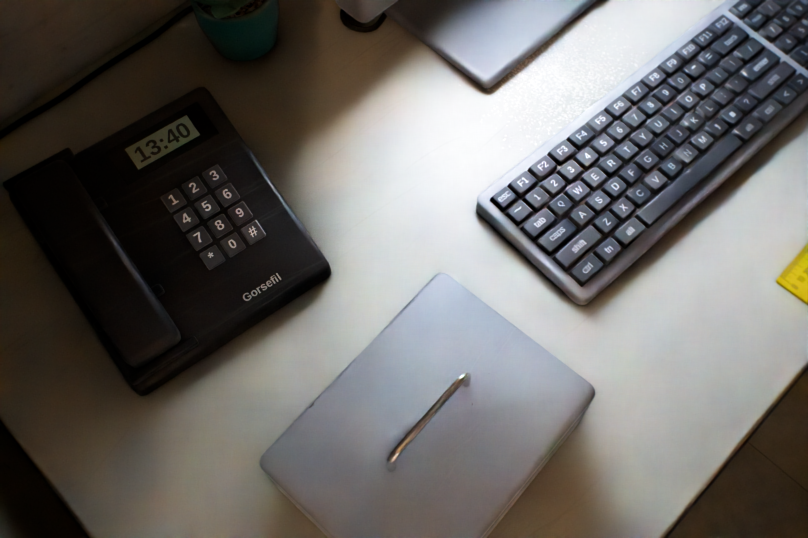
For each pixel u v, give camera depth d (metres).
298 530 0.596
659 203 0.696
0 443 0.780
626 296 0.678
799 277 0.679
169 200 0.666
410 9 0.814
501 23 0.802
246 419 0.636
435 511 0.529
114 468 0.620
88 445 0.629
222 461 0.621
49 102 0.782
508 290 0.683
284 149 0.756
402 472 0.541
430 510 0.529
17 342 0.671
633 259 0.681
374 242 0.707
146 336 0.609
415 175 0.739
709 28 0.786
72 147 0.763
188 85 0.795
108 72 0.805
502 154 0.748
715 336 0.659
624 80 0.761
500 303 0.677
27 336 0.673
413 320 0.593
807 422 1.381
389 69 0.798
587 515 0.596
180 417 0.638
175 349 0.630
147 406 0.643
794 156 0.739
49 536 0.680
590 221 0.694
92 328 0.675
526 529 0.592
